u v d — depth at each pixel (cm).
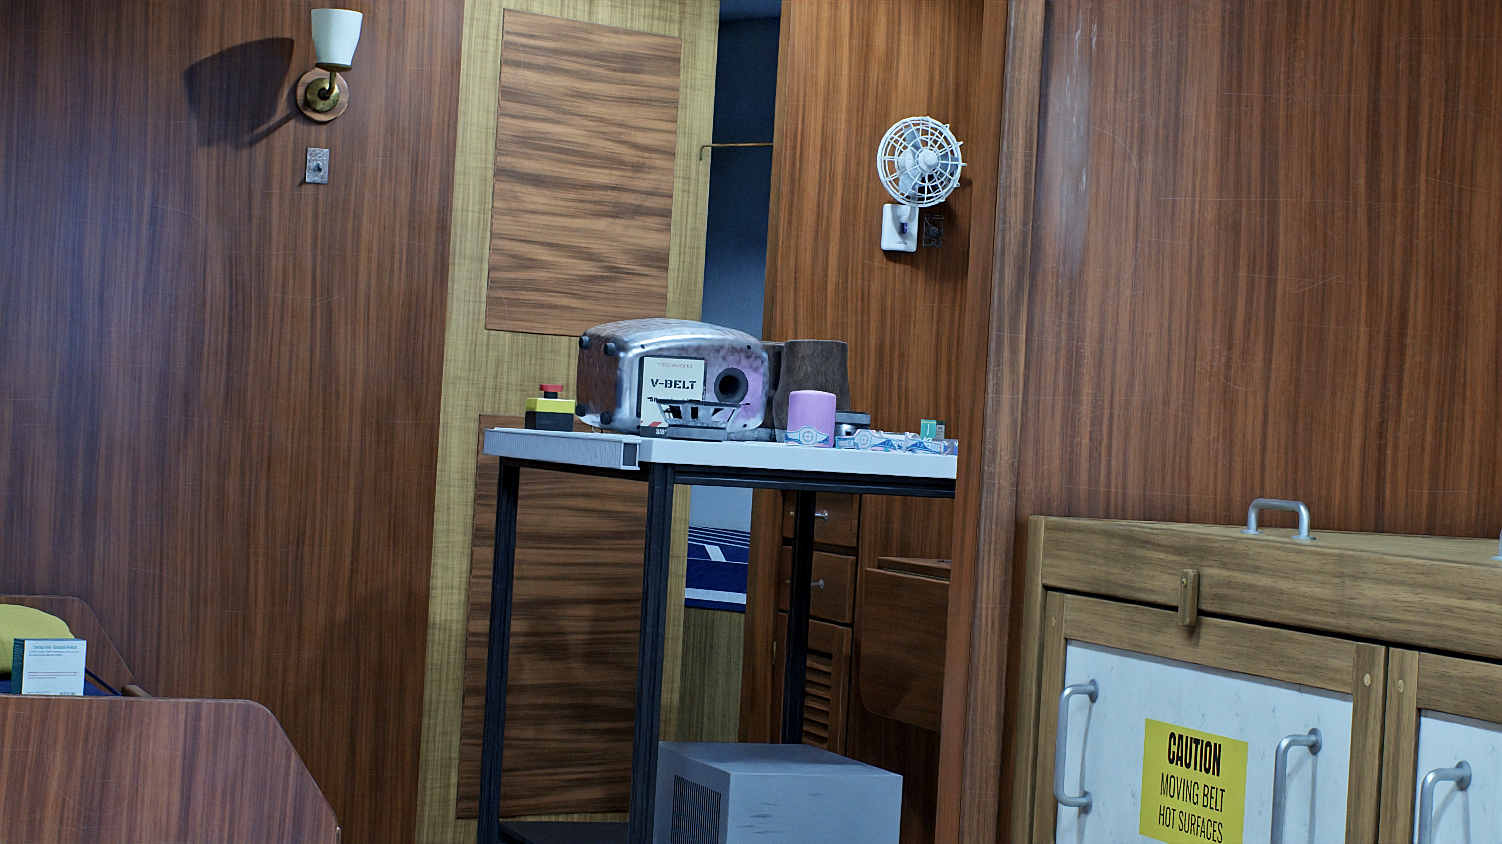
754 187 828.0
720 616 689.3
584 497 600.7
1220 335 321.9
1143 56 318.4
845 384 511.5
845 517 560.9
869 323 598.7
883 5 598.5
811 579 575.7
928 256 602.6
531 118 588.7
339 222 563.3
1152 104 318.8
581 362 493.8
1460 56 331.0
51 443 546.7
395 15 566.2
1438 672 239.4
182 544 554.7
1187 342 320.6
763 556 592.1
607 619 605.7
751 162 829.2
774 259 593.1
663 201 611.3
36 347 545.5
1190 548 278.8
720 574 689.3
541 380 593.0
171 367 553.5
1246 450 323.2
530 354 591.0
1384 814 245.7
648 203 608.7
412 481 568.7
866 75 597.6
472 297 581.3
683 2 613.2
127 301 550.7
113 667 548.2
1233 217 322.2
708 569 691.4
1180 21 319.7
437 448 570.2
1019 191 312.6
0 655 496.8
